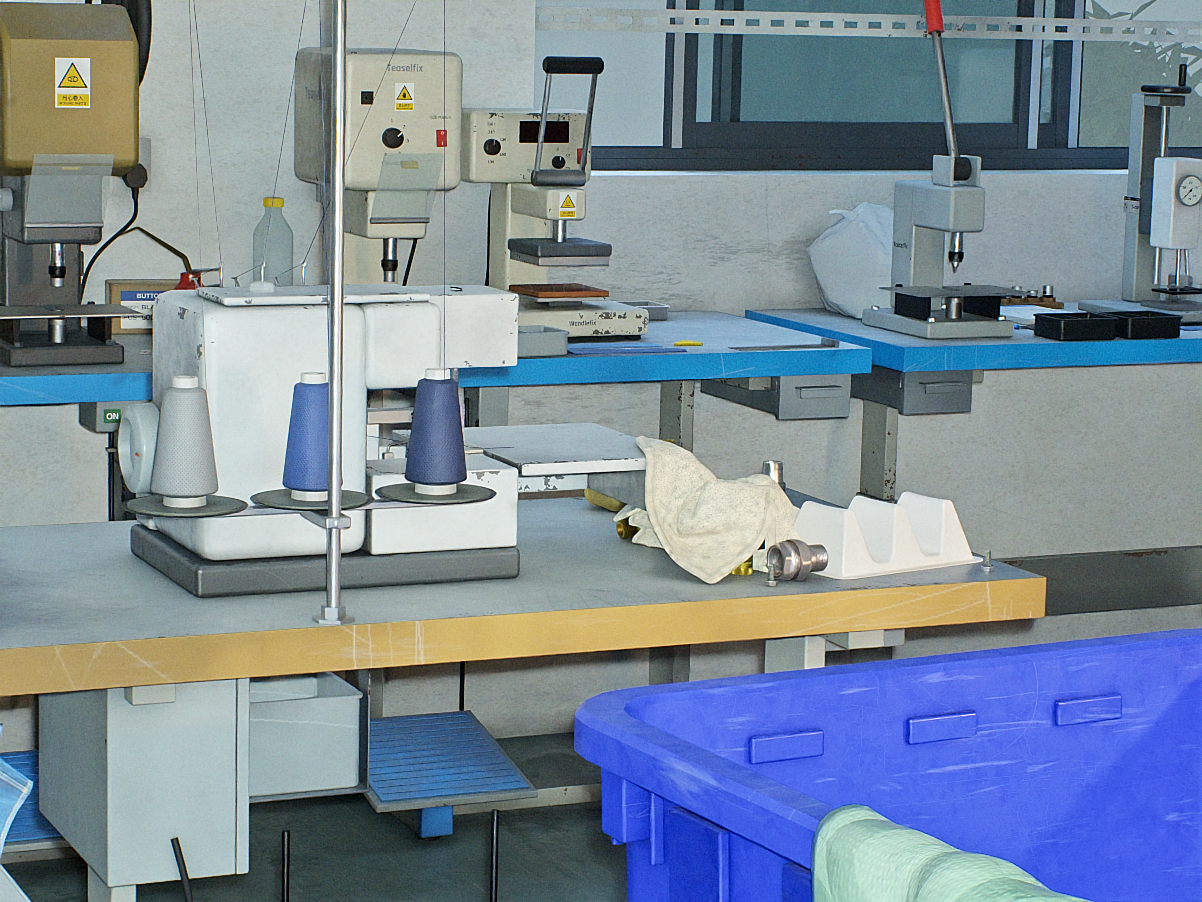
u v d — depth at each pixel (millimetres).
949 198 4843
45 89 4120
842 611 2749
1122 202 5548
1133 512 5668
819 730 2290
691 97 5302
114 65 4155
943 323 4839
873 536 2878
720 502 2784
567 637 2634
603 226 5111
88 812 2623
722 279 5223
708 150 5325
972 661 2368
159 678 2481
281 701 2973
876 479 5132
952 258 4887
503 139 4803
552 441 2898
